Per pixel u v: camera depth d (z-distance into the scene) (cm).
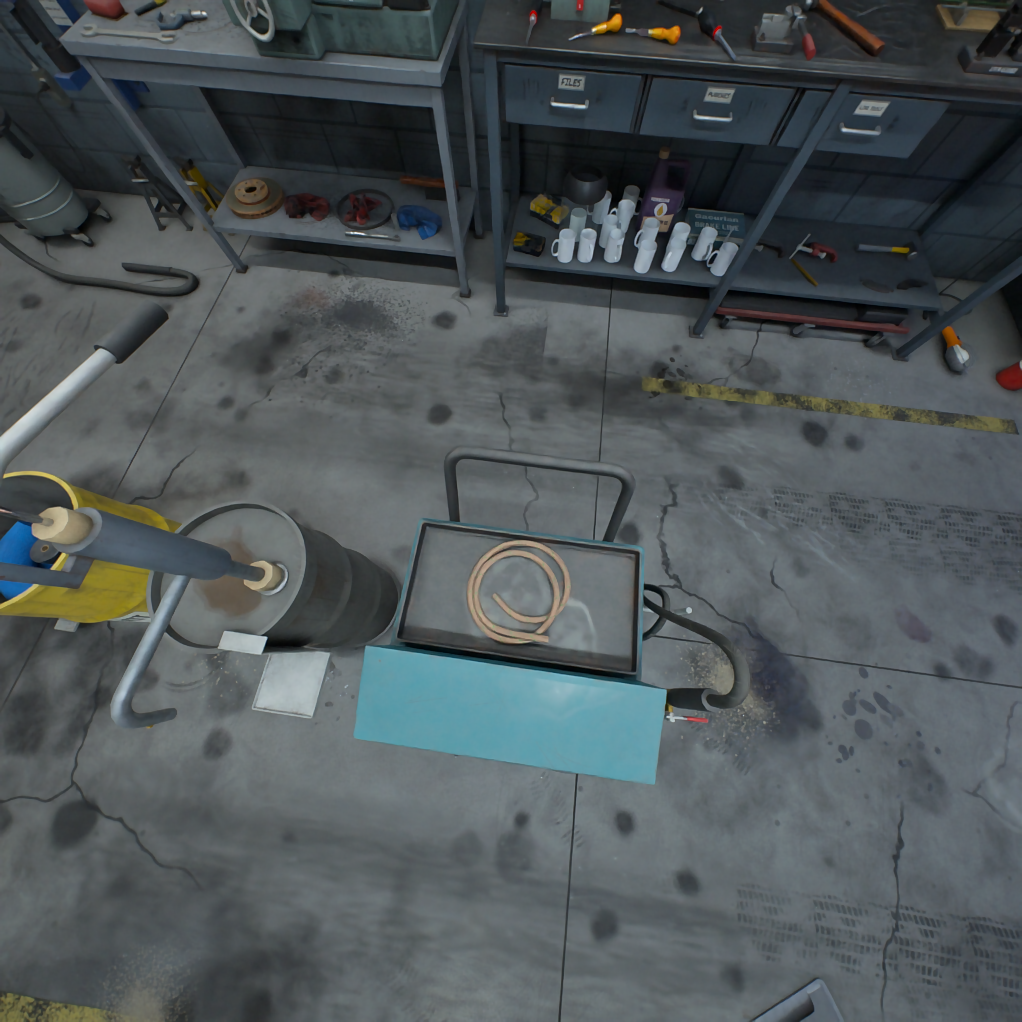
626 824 120.0
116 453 161.9
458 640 60.8
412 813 120.6
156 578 77.0
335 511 154.0
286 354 179.8
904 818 121.0
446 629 61.4
